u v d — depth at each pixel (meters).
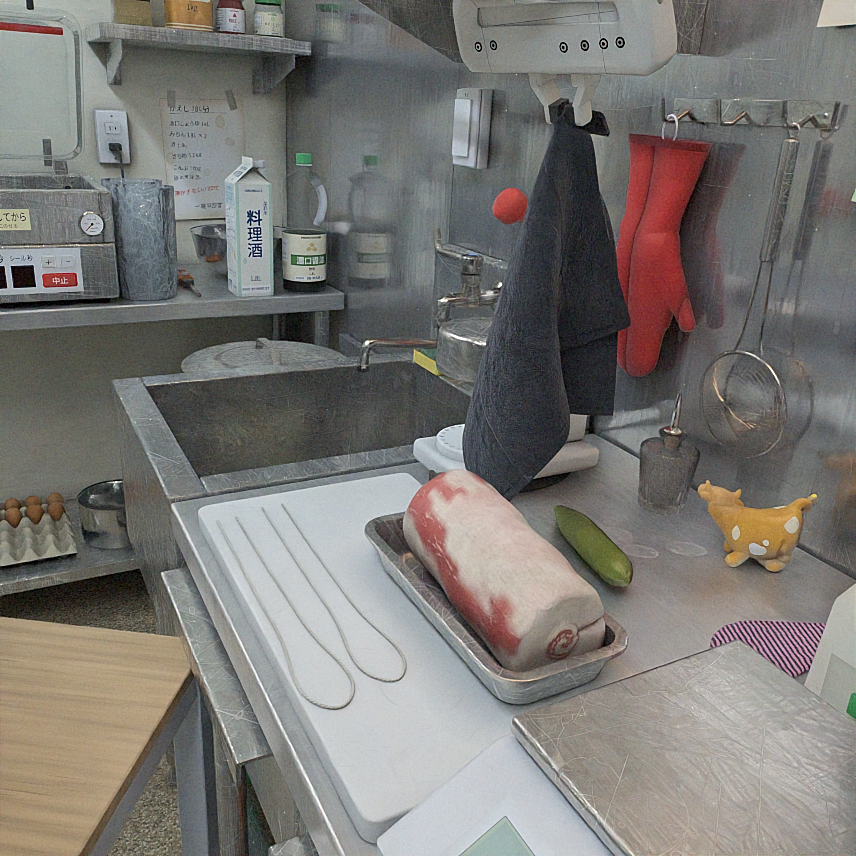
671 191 0.937
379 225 1.743
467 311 1.391
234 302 1.832
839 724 0.468
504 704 0.593
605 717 0.463
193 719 0.816
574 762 0.429
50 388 2.134
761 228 0.882
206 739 0.839
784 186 0.816
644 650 0.696
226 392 1.327
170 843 1.416
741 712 0.473
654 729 0.456
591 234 0.749
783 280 0.866
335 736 0.554
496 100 1.297
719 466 0.978
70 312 1.676
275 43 1.866
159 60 1.990
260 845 1.225
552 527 0.895
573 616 0.595
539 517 0.916
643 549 0.860
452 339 0.903
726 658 0.520
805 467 0.870
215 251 1.960
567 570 0.607
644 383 1.075
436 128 1.476
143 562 1.226
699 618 0.745
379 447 1.506
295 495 0.890
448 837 0.430
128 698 0.732
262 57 2.096
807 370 0.853
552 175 0.699
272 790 0.672
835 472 0.839
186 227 2.156
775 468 0.905
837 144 0.792
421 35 1.292
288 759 0.571
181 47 1.897
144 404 1.181
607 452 1.107
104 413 2.222
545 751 0.436
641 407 1.086
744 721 0.466
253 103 2.128
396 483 0.932
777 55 0.839
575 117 0.691
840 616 0.552
